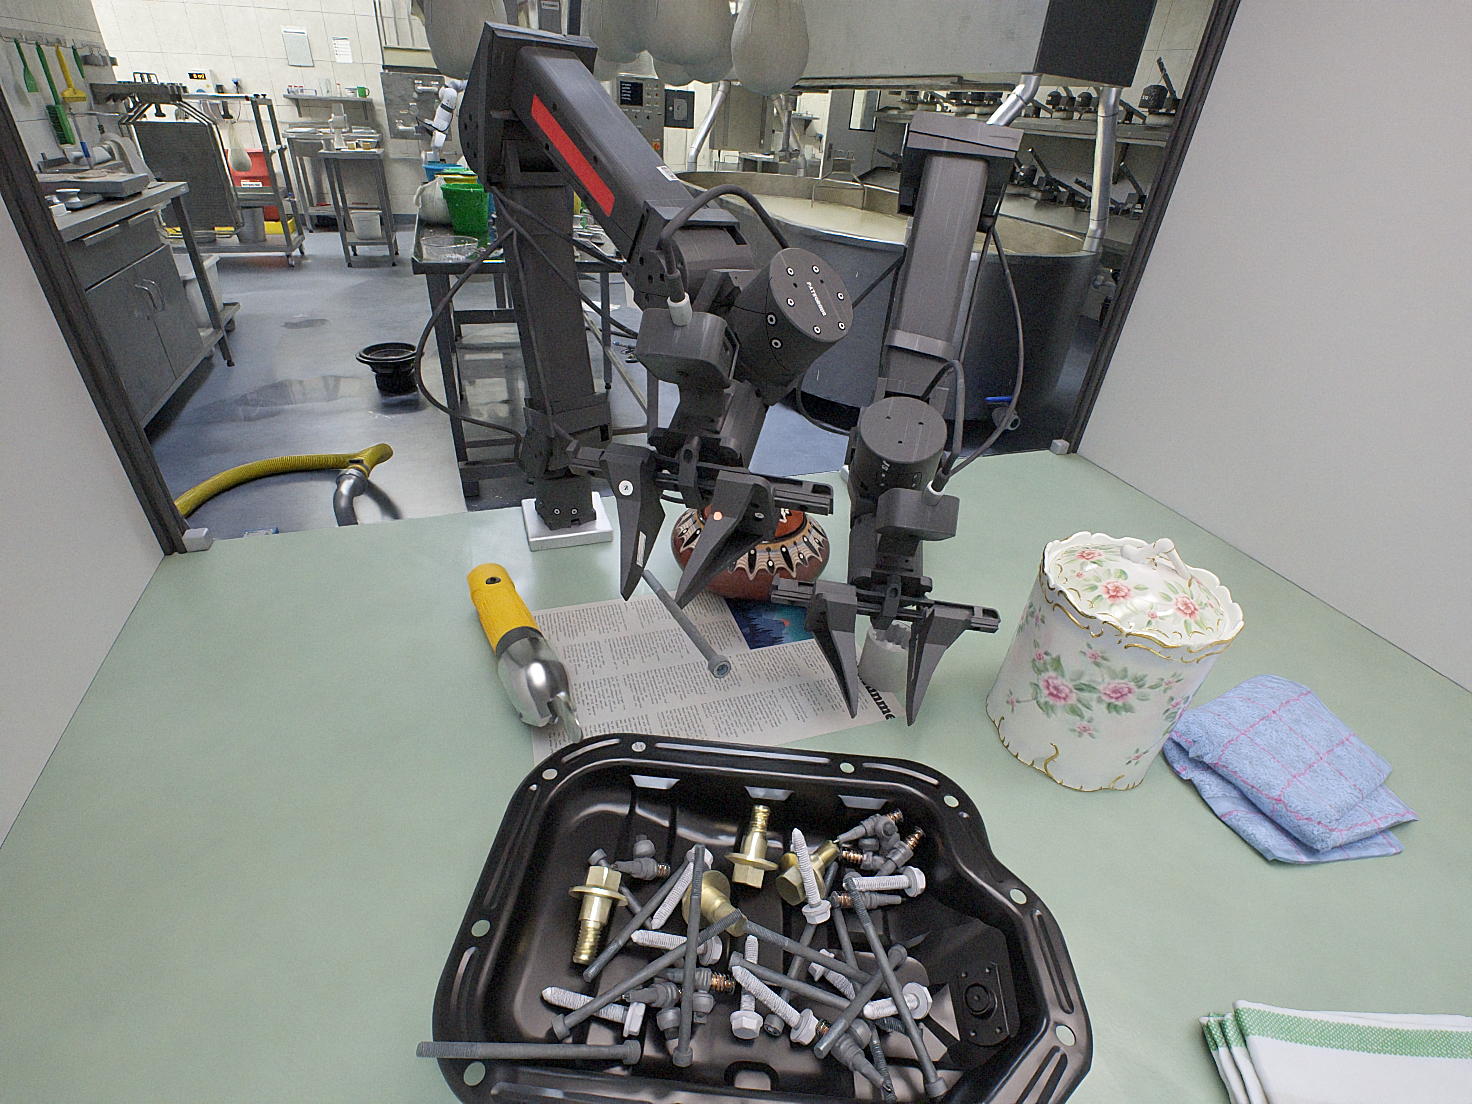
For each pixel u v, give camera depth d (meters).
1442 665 0.641
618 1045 0.319
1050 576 0.467
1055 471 0.976
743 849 0.410
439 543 0.712
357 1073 0.323
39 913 0.370
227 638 0.570
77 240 2.124
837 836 0.419
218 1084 0.313
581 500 0.717
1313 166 0.685
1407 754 0.550
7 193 0.476
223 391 3.210
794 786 0.434
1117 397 0.955
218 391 3.207
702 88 7.694
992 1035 0.337
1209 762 0.497
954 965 0.375
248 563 0.660
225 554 0.669
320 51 6.352
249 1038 0.330
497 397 3.364
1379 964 0.399
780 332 0.384
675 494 0.837
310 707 0.514
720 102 5.093
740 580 0.619
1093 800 0.493
